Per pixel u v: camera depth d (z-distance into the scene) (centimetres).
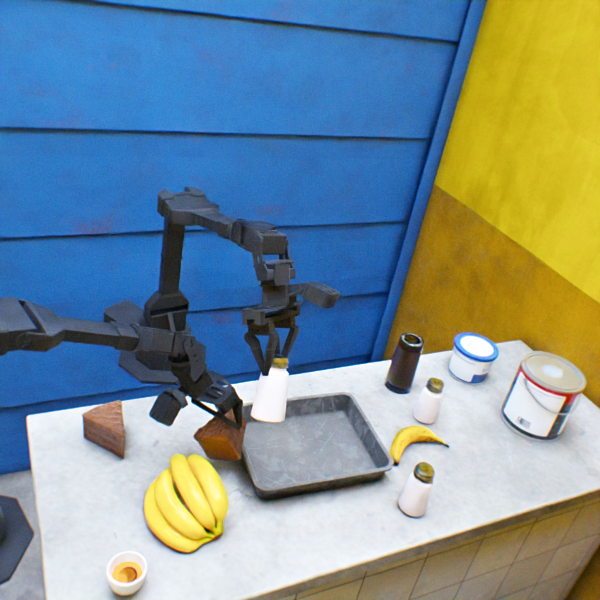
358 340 254.3
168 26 158.2
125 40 155.9
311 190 203.6
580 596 174.9
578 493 135.4
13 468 218.8
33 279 182.0
